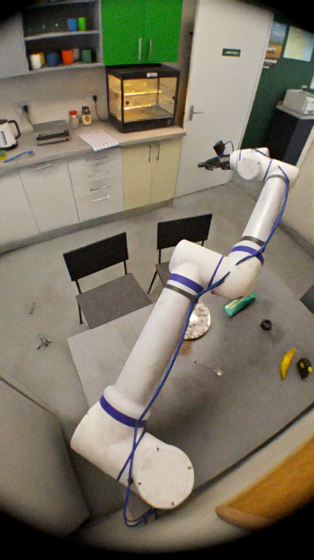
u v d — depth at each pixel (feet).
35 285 7.179
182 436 2.931
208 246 8.547
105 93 7.443
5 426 2.393
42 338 6.084
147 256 8.119
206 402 3.205
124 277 5.658
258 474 2.029
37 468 2.697
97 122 7.794
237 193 10.795
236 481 2.220
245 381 3.396
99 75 6.980
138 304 5.219
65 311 6.677
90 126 7.551
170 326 2.379
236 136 9.555
